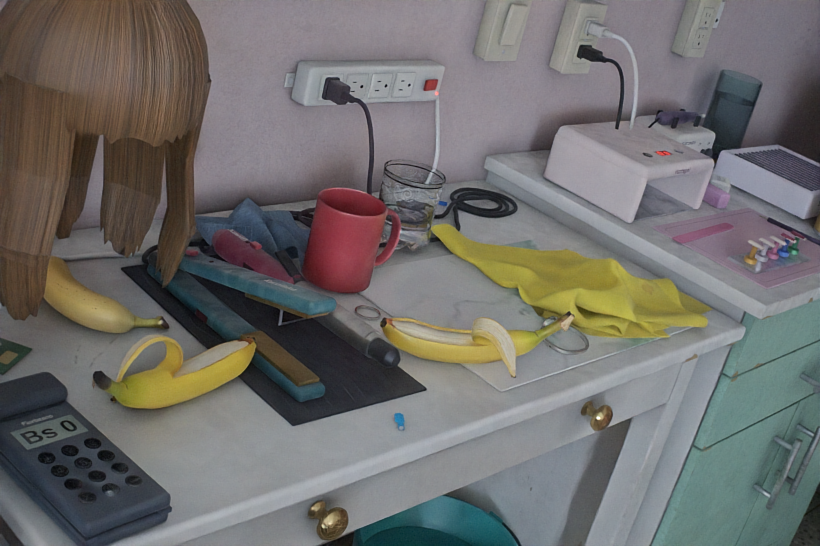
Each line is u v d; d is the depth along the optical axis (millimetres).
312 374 1062
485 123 1726
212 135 1361
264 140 1424
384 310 1267
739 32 2155
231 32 1309
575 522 1749
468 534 1825
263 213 1363
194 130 975
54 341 1044
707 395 1551
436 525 1838
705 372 1549
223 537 951
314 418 1028
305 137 1473
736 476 1739
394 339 1163
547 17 1714
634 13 1873
